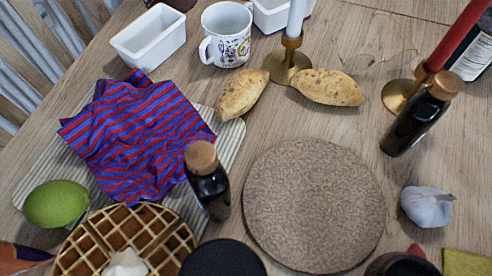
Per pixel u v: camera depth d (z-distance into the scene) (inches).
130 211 16.06
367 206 16.53
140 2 24.47
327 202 16.64
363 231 15.94
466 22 14.47
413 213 15.48
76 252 15.34
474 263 15.40
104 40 22.62
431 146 18.60
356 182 17.15
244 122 19.21
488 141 18.75
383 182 17.57
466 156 18.30
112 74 21.17
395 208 16.88
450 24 23.28
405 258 13.49
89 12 29.84
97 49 22.22
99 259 15.17
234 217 16.68
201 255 11.56
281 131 19.09
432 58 16.77
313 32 22.93
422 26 23.19
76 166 17.88
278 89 20.55
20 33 38.45
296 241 15.72
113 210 15.96
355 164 17.64
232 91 18.17
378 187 17.01
